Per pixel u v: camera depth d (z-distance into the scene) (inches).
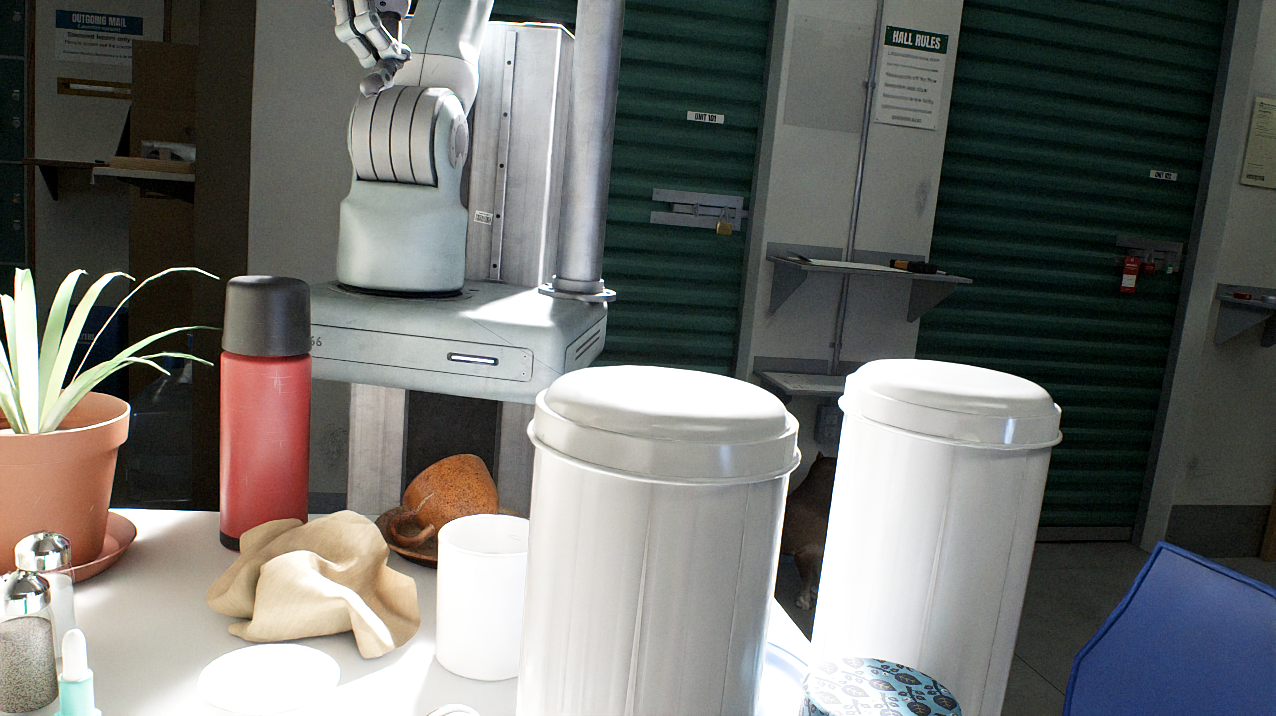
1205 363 120.44
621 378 14.89
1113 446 127.57
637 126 105.16
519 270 44.66
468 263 44.90
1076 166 117.27
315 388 96.84
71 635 19.31
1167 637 33.84
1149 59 116.80
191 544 32.16
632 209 106.66
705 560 13.17
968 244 116.10
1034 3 111.82
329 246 94.42
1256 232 118.29
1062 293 121.07
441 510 31.87
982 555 16.84
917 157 106.12
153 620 26.66
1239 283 119.22
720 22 104.88
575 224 40.84
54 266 150.31
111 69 146.53
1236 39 115.98
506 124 43.41
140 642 25.37
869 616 17.63
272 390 30.82
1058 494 126.56
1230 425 123.36
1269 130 115.39
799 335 107.24
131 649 24.96
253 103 90.26
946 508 16.71
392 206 35.95
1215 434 123.08
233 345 30.52
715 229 108.85
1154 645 34.24
